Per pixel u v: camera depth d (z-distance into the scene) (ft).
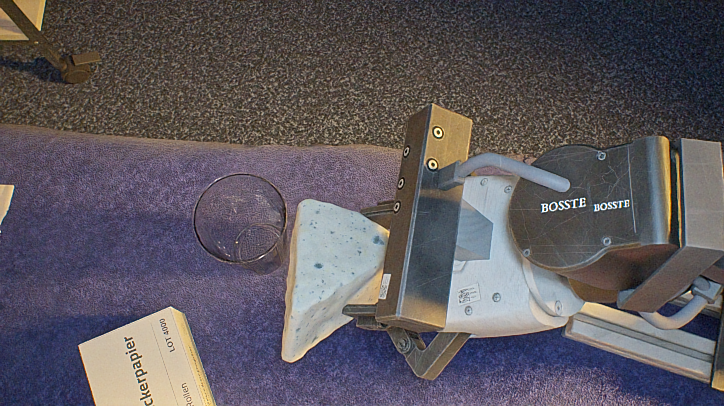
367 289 1.595
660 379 2.378
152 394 2.210
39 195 2.627
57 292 2.506
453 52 5.208
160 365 2.239
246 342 2.442
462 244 1.181
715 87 5.090
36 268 2.534
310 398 2.377
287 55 5.215
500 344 2.431
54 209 2.609
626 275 0.959
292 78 5.152
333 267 1.495
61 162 2.673
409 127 1.246
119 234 2.566
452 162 1.187
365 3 5.356
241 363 2.418
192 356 2.309
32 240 2.570
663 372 2.387
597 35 5.242
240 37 5.270
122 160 2.666
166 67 5.193
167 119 5.054
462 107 5.060
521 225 0.987
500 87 5.109
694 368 2.258
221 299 2.493
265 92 5.117
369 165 2.657
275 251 2.167
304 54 5.216
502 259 1.230
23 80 5.170
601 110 5.040
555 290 1.209
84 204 2.615
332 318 1.564
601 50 5.200
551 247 0.940
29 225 2.589
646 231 0.845
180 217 2.593
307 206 1.620
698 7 5.312
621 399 2.368
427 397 2.365
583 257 0.900
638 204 0.862
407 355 1.416
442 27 5.279
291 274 1.601
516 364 2.400
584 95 5.081
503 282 1.214
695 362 2.264
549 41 5.230
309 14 5.329
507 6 5.333
